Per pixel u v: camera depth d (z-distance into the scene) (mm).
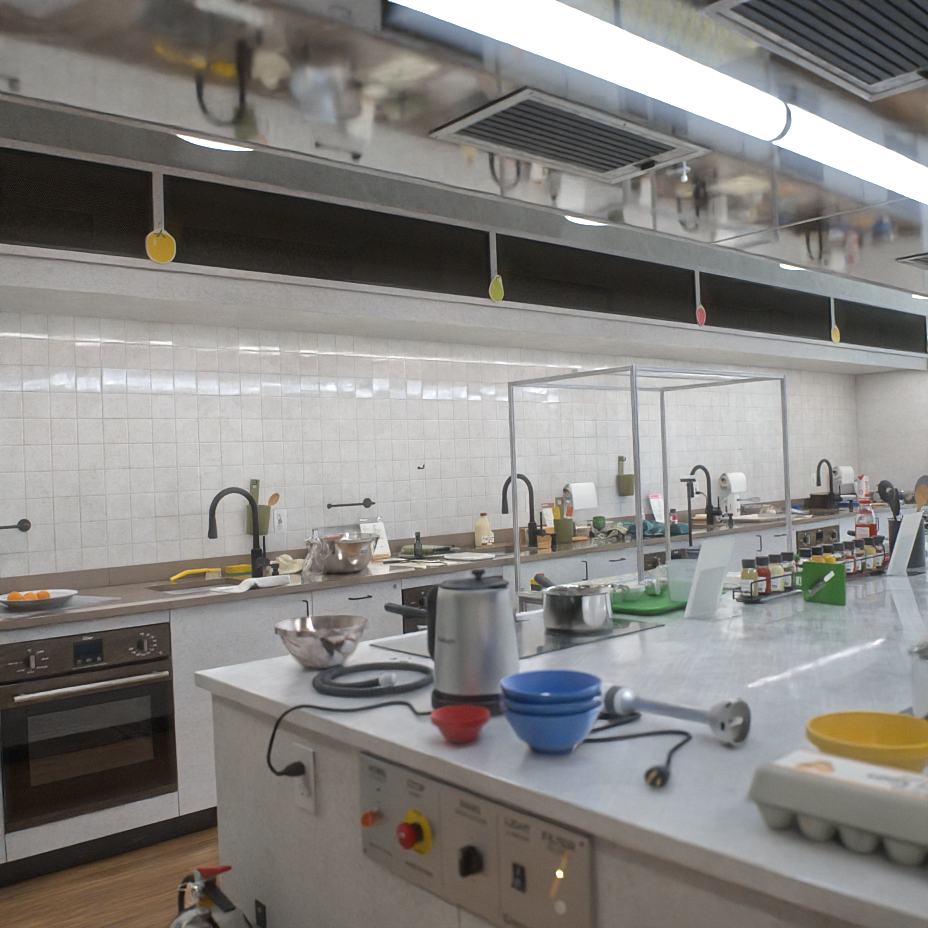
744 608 2482
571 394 5768
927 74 1706
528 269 4615
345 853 1554
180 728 3384
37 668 3054
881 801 901
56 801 3075
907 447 7885
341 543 3952
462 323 4341
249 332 4333
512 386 4374
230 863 1893
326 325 4350
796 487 7504
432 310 4225
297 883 1682
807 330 6396
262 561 3900
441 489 5066
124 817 3235
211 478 4189
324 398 4594
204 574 4132
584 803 1111
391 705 1612
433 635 1666
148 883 3031
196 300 3477
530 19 1427
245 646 3567
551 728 1267
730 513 6017
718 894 986
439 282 4242
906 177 2311
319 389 4576
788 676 1702
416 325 4459
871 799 909
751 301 5938
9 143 3025
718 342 5706
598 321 4973
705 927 999
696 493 6568
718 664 1828
